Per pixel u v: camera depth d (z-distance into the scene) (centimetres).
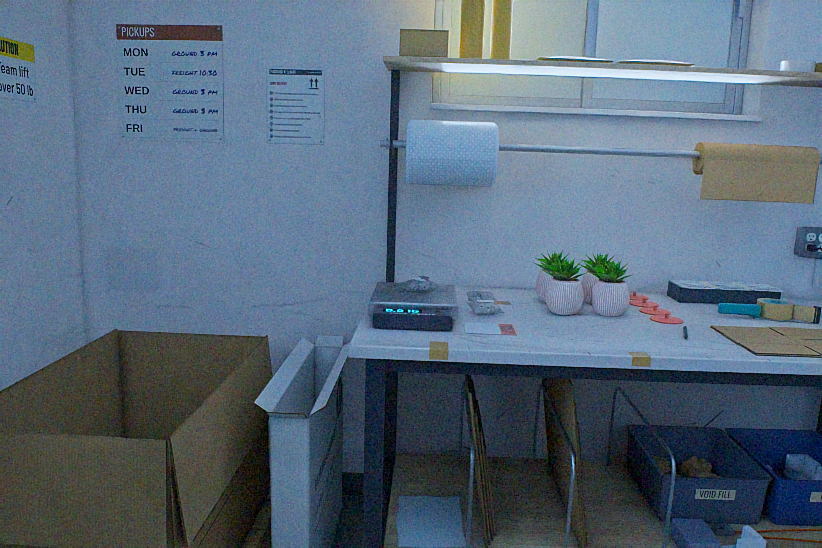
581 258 239.0
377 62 228.7
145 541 143.0
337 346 236.9
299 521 177.5
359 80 230.0
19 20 200.8
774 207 233.2
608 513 209.1
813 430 248.3
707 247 236.7
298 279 244.0
